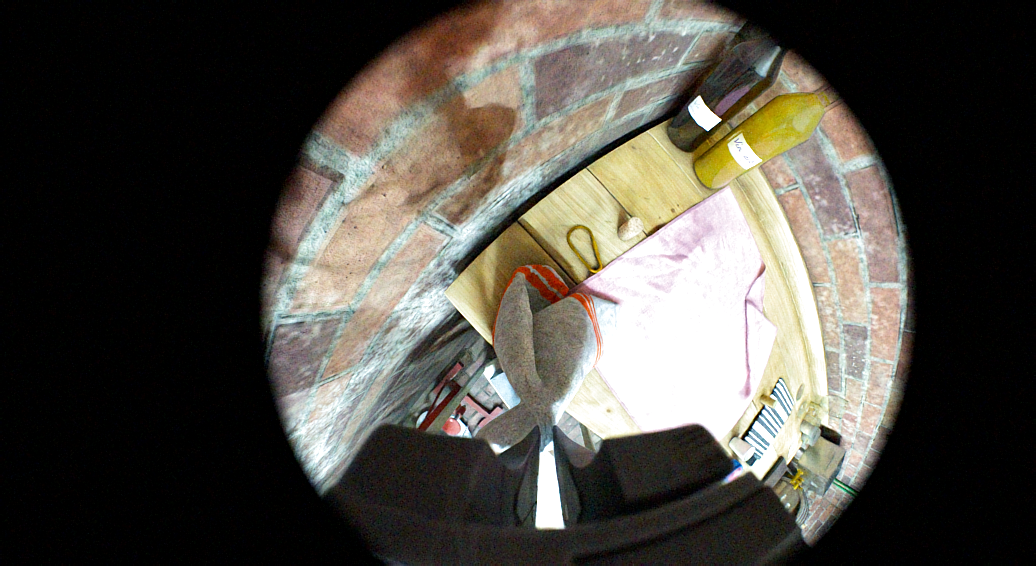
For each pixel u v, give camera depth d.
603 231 0.287
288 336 0.064
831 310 0.316
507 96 0.098
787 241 0.323
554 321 0.190
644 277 0.303
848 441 0.402
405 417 0.981
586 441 0.616
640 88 0.181
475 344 1.060
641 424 0.325
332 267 0.082
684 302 0.321
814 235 0.269
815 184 0.207
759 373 0.385
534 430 0.099
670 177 0.302
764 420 0.398
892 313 0.165
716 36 0.116
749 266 0.350
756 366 0.378
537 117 0.138
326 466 0.215
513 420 0.152
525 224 0.265
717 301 0.336
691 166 0.309
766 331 0.377
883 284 0.169
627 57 0.115
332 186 0.052
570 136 0.202
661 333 0.316
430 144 0.088
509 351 0.136
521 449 0.067
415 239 0.151
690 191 0.311
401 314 0.223
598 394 0.305
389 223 0.109
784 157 0.225
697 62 0.168
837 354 0.349
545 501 0.294
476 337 1.059
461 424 1.062
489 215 0.234
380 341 0.211
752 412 0.397
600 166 0.278
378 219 0.097
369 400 0.289
